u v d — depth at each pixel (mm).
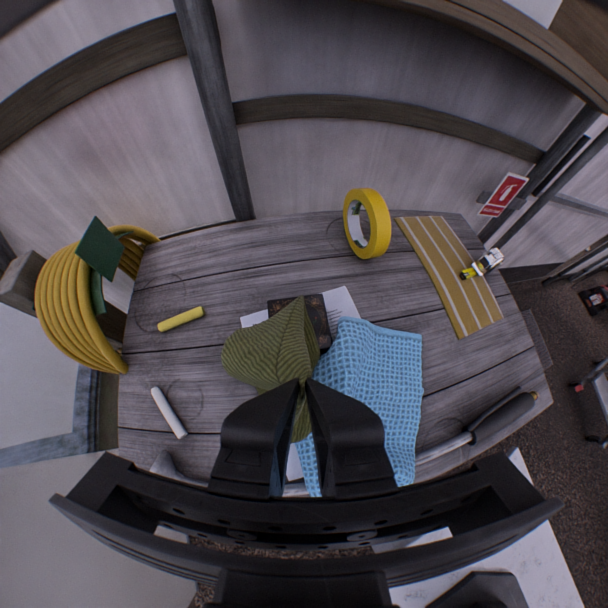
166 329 283
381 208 242
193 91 183
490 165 316
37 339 465
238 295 314
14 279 162
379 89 207
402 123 253
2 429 251
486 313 283
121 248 248
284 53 159
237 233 372
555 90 132
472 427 187
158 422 230
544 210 484
